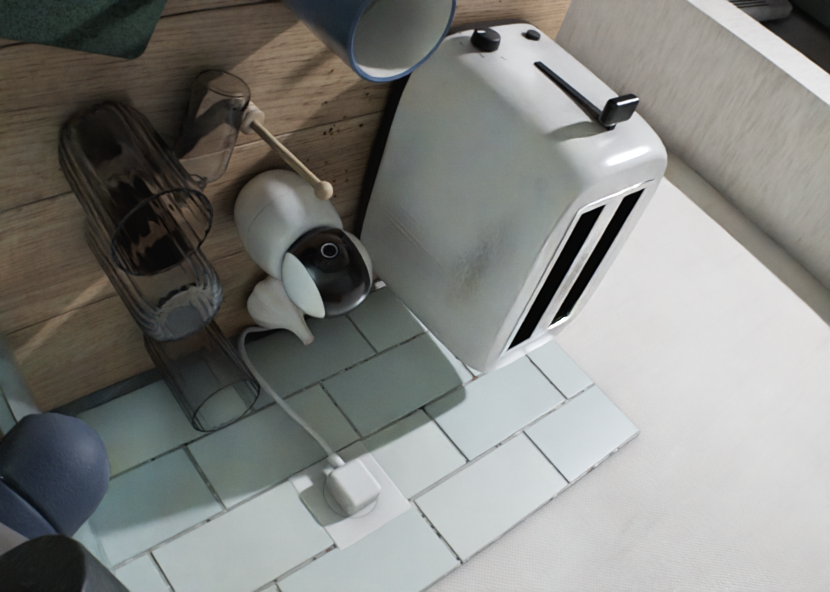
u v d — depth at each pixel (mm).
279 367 749
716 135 1194
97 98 449
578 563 697
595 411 820
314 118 596
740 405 899
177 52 465
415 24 484
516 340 697
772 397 924
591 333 913
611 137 568
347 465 667
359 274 559
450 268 644
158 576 577
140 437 655
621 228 652
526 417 789
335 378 758
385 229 694
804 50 1880
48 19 357
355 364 779
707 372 922
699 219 1151
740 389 918
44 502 85
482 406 784
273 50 517
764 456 852
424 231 653
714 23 1127
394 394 765
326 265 547
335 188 681
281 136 587
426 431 745
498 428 770
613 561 708
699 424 859
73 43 377
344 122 623
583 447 782
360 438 721
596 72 1332
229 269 664
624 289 986
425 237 654
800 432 896
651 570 711
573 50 1353
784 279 1110
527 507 715
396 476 702
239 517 632
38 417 91
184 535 607
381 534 658
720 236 1136
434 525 678
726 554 745
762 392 925
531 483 735
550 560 692
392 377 778
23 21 348
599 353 893
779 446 870
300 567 618
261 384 699
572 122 562
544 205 550
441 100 590
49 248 508
